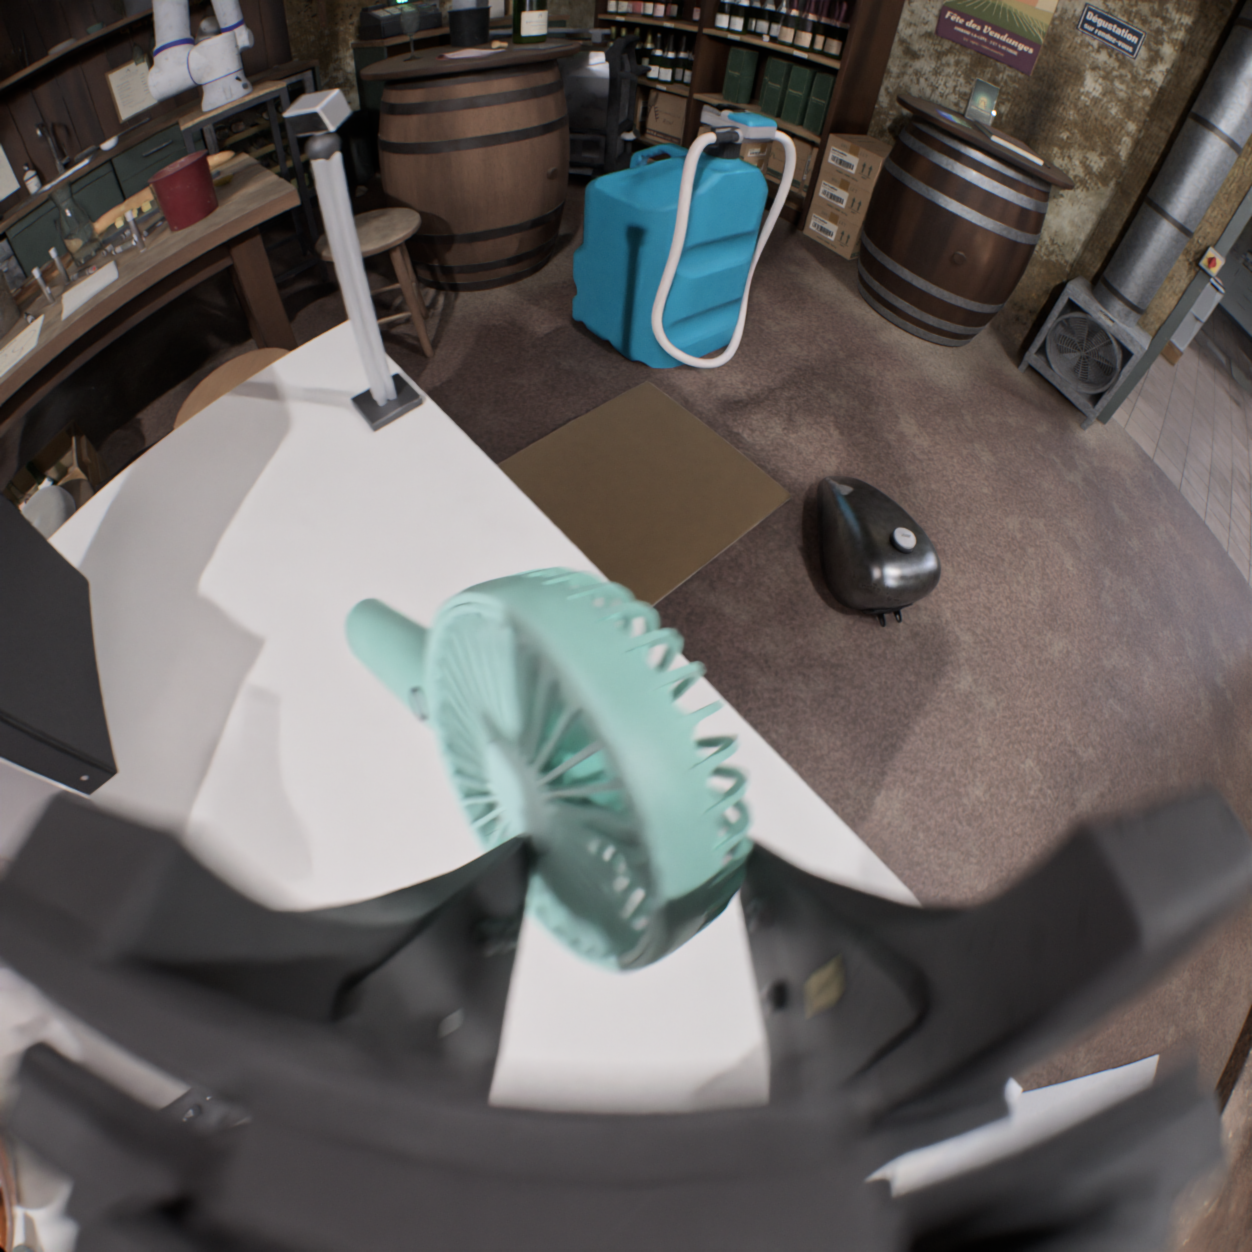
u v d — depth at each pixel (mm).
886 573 1202
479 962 87
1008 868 1085
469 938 83
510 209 1534
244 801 367
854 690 1262
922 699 1264
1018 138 1383
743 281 1539
